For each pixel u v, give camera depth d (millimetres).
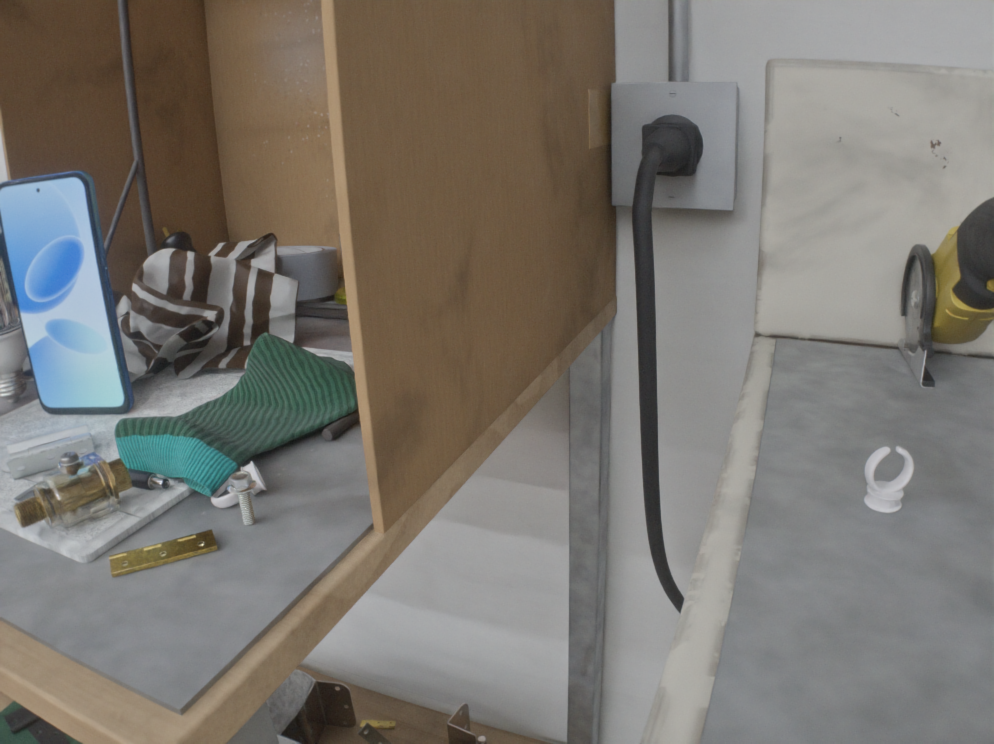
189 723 229
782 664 222
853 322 511
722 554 289
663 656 864
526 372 501
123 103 699
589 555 791
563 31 504
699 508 778
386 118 305
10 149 585
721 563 283
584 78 560
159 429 379
